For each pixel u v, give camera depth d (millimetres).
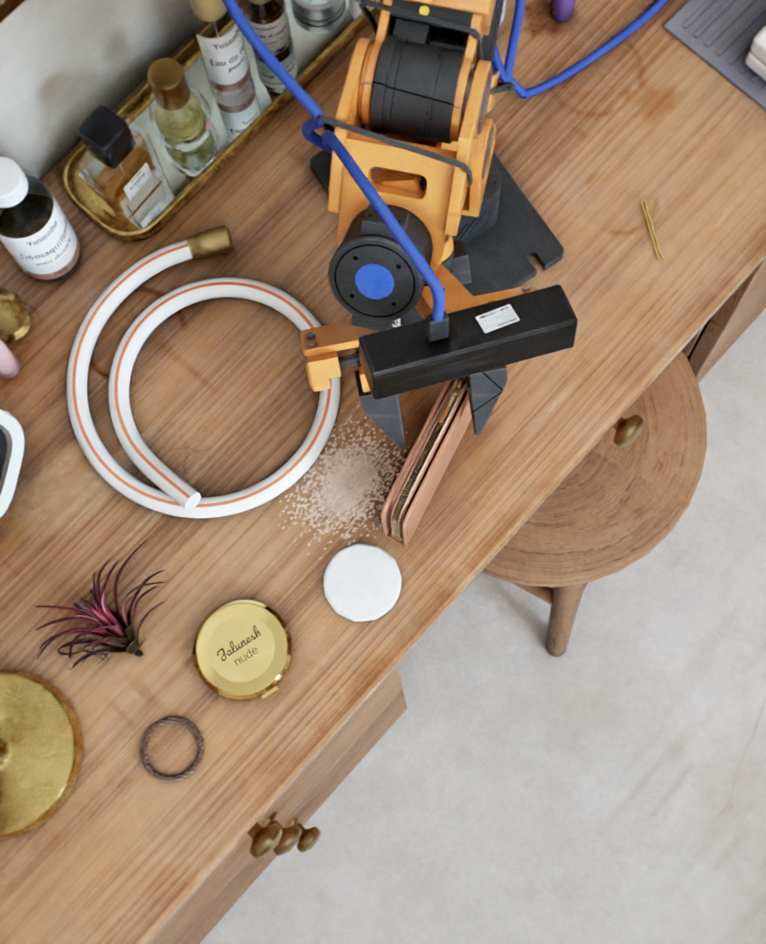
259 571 1028
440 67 807
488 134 948
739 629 1762
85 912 969
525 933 1675
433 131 821
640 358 1063
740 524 1798
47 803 976
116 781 991
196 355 1075
